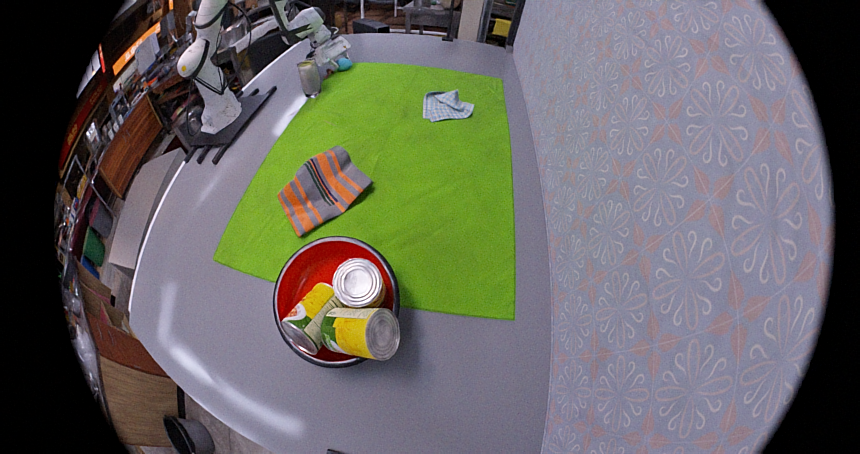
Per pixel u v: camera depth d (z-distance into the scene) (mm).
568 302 424
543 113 672
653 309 216
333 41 764
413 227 548
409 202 579
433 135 702
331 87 804
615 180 333
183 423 394
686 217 186
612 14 276
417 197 588
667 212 218
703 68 122
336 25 2541
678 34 140
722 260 126
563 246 486
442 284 492
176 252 421
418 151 663
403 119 724
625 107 300
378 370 397
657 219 235
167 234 436
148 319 292
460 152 678
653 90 228
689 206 181
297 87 805
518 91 906
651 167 250
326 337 324
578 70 450
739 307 90
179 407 505
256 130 667
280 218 520
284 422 307
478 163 664
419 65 935
